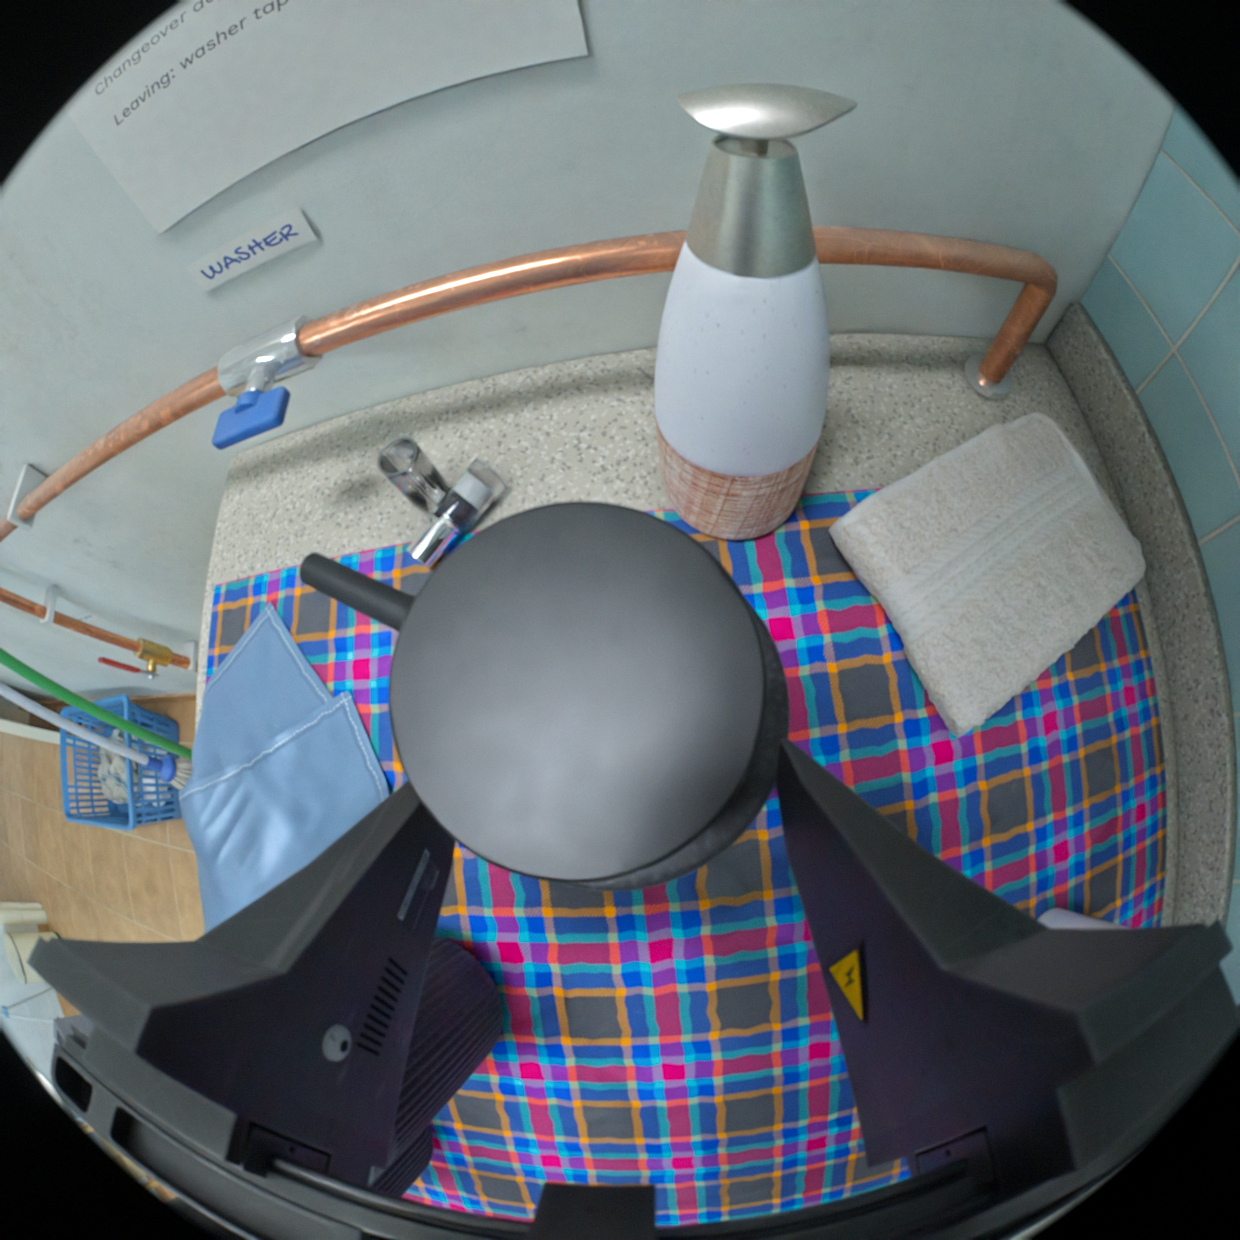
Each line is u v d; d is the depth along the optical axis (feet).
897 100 0.440
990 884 0.644
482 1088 0.634
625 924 0.705
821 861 0.246
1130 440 0.704
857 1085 0.183
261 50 0.260
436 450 0.971
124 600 1.772
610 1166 0.564
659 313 0.908
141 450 0.945
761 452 0.611
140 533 1.300
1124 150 0.337
